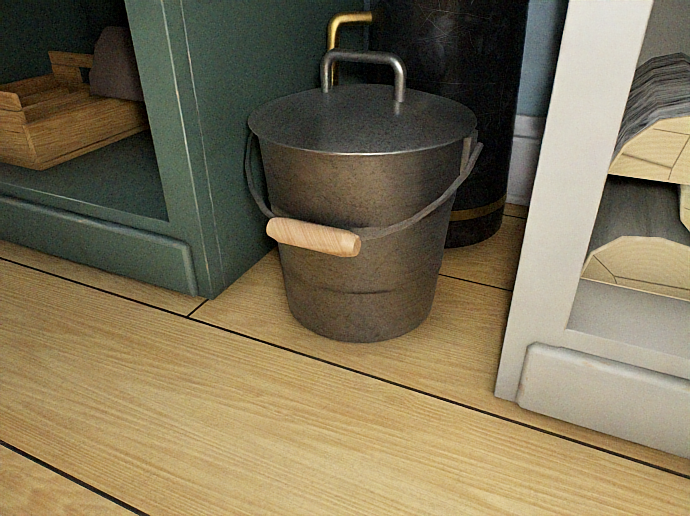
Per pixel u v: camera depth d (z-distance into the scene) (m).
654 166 0.392
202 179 0.516
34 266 0.642
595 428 0.414
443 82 0.561
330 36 0.601
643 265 0.422
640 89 0.494
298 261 0.481
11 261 0.655
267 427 0.428
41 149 0.665
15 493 0.378
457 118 0.443
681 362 0.367
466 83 0.561
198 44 0.471
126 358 0.500
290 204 0.447
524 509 0.365
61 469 0.395
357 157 0.394
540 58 0.697
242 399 0.454
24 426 0.430
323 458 0.402
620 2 0.284
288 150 0.414
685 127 0.372
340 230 0.421
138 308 0.568
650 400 0.382
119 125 0.767
